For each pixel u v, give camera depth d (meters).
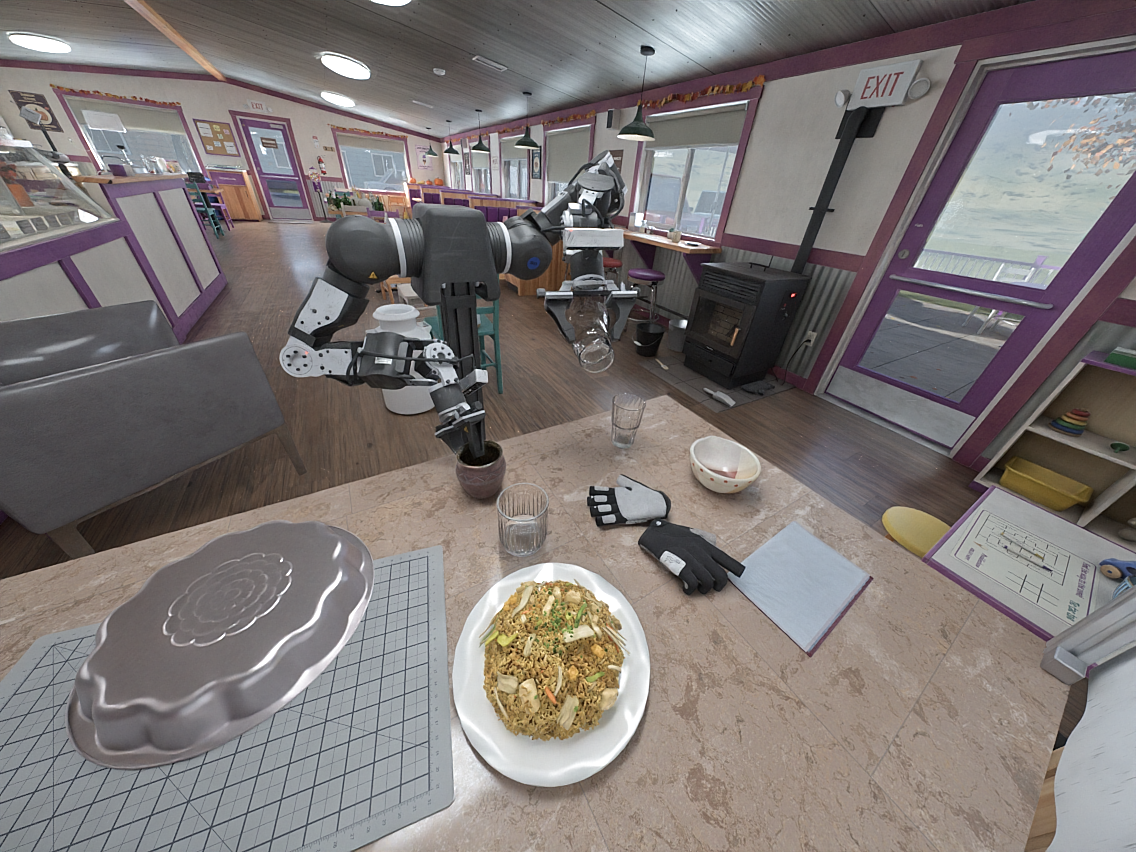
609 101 4.197
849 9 2.008
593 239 0.530
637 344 3.306
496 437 2.108
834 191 2.537
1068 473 1.905
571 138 5.037
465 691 0.399
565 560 0.566
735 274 2.552
